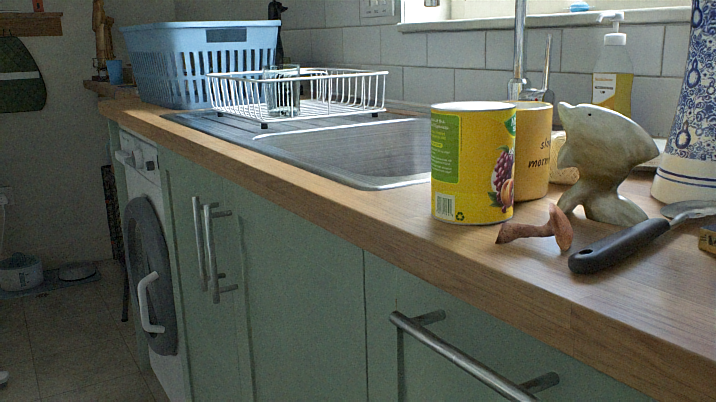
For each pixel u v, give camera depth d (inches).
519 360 18.84
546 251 19.24
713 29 21.95
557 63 44.96
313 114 50.43
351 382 29.04
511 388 16.84
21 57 113.06
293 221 31.96
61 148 121.25
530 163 24.26
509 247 19.70
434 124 22.13
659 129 38.93
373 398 27.39
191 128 48.89
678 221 20.65
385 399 26.46
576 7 44.49
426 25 55.96
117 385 81.24
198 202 41.56
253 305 40.50
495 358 19.80
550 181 27.49
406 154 50.25
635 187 26.56
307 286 32.49
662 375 13.71
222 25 61.09
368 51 66.26
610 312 14.98
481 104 22.61
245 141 41.25
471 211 21.86
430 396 23.99
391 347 25.34
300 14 78.45
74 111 121.09
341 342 29.29
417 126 50.07
